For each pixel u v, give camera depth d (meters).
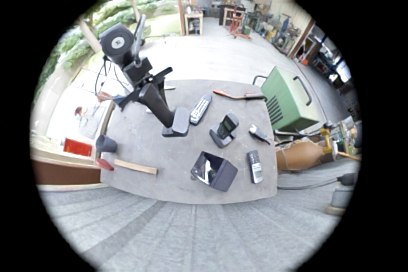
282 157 0.498
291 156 0.417
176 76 1.672
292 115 0.379
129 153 0.391
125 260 0.063
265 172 0.349
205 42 2.191
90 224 0.106
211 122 0.423
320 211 0.108
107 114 0.583
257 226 0.204
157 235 0.179
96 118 0.558
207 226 0.254
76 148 0.342
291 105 0.378
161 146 0.398
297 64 2.155
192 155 0.384
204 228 0.242
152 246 0.130
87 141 0.504
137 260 0.076
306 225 0.100
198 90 0.480
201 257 0.115
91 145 0.478
